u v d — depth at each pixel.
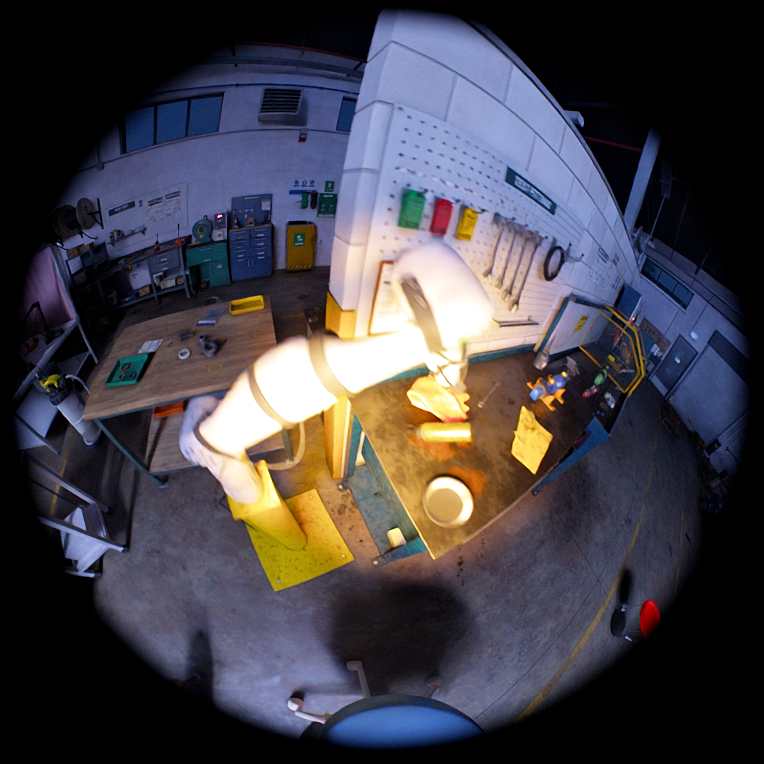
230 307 1.183
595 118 0.986
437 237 0.602
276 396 0.249
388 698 0.277
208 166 2.018
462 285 0.208
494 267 0.773
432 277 0.214
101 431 1.059
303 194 3.164
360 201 0.471
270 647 0.585
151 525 0.845
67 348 1.465
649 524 1.175
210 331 1.043
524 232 0.666
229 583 0.813
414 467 0.686
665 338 3.797
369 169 0.418
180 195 2.085
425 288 0.217
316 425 1.777
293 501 1.306
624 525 1.246
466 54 0.172
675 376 3.636
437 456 0.726
